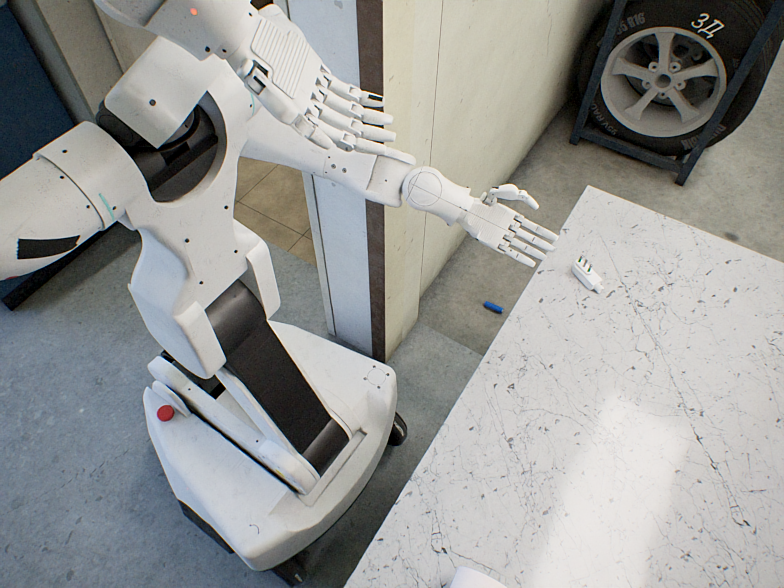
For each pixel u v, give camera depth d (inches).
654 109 91.66
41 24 60.64
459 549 31.89
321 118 22.21
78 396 71.18
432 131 51.04
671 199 89.81
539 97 85.55
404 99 43.30
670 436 35.54
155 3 18.18
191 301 33.97
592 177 92.73
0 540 61.50
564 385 37.59
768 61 77.55
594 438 35.51
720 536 32.16
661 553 31.68
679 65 82.02
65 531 62.01
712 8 73.27
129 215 25.24
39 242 22.23
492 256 83.49
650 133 90.09
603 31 82.66
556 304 41.27
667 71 83.09
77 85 65.81
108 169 23.40
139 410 70.05
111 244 85.31
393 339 71.22
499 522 32.70
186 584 58.96
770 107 102.76
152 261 33.37
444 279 81.16
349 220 54.17
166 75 22.29
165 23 18.61
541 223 87.10
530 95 80.56
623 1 76.73
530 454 34.96
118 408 70.22
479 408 36.71
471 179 74.32
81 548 61.01
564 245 44.42
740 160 94.83
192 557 60.44
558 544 32.00
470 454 34.99
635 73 85.75
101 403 70.62
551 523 32.64
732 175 92.81
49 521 62.61
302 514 50.50
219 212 31.09
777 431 35.67
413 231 59.03
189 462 51.21
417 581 30.98
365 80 39.95
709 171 93.37
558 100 97.99
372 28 36.40
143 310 36.98
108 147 23.47
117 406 70.37
